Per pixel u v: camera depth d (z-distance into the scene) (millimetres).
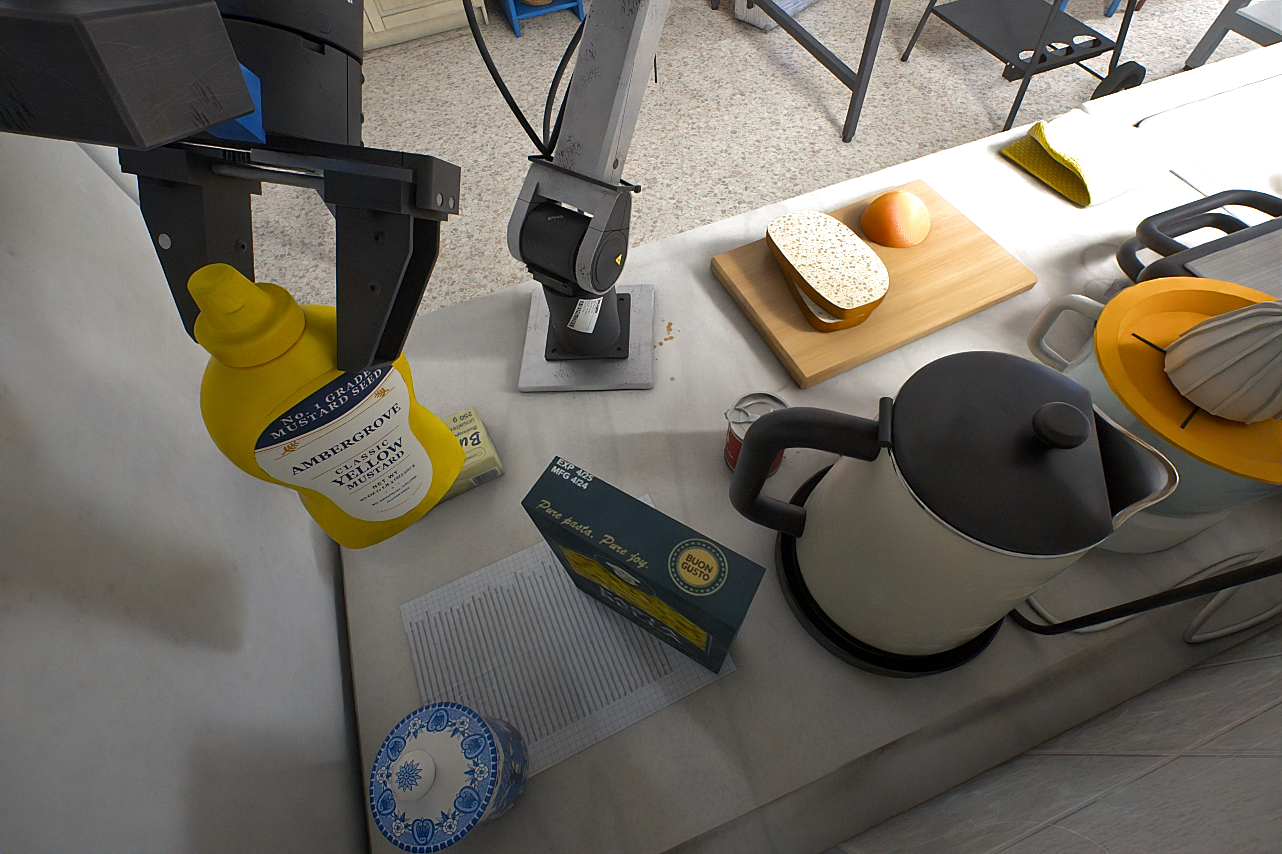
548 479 318
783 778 398
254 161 234
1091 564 460
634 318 613
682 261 668
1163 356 394
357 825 405
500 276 1917
